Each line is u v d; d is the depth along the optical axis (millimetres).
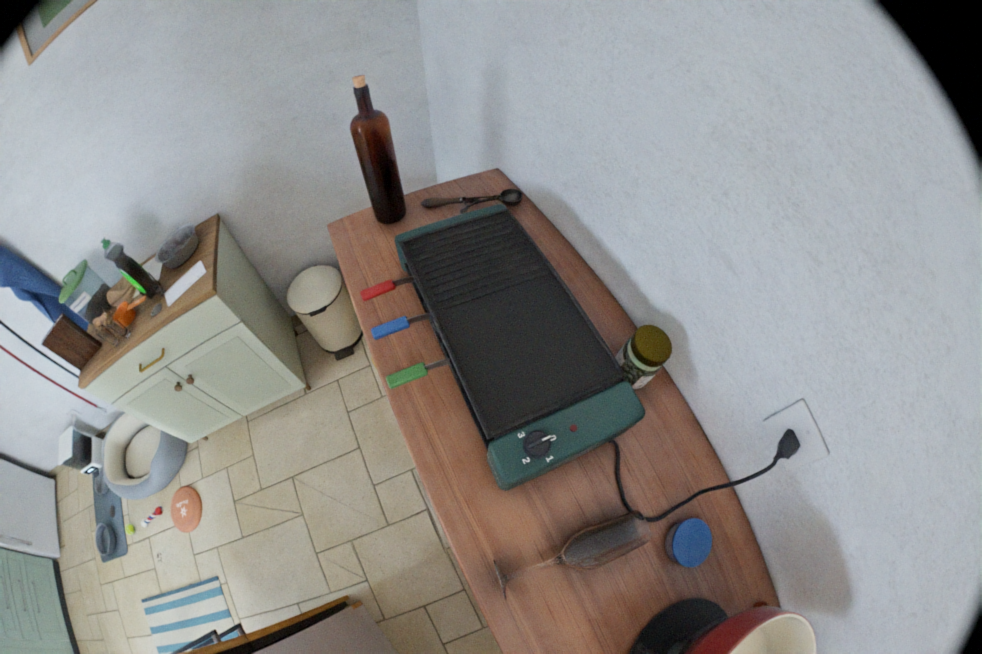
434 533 1287
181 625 1090
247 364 1142
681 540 417
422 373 511
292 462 1421
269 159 925
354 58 743
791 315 283
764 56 139
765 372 352
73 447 1230
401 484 1369
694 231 380
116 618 1050
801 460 310
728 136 251
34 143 271
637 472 494
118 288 870
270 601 1177
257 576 1219
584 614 417
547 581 442
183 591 1164
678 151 332
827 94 104
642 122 356
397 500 1344
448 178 1194
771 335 323
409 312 629
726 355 415
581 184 559
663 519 462
